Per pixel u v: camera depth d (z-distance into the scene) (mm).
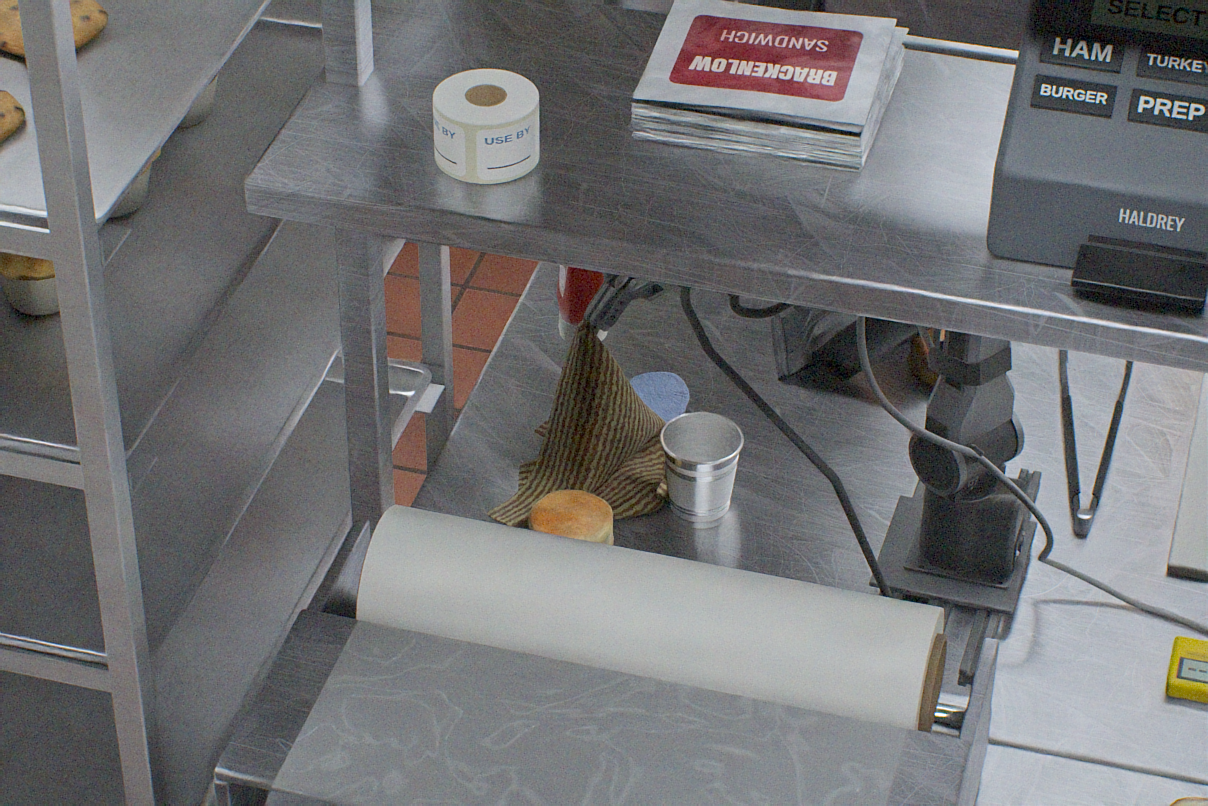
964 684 2445
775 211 2026
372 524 2426
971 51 2195
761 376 2796
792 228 2009
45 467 2025
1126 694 2443
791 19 2160
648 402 2755
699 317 2873
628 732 2158
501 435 2719
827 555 2584
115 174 1979
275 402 2427
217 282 2222
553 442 2629
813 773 2125
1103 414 2752
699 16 2165
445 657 2222
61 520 2301
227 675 2449
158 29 2136
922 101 2145
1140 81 1939
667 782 2117
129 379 2122
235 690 2434
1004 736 2402
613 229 2006
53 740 2384
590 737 2153
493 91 2061
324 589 2302
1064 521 2625
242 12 2157
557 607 2224
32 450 2046
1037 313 1934
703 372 2800
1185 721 2418
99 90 2066
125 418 2085
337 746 2144
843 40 2134
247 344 2492
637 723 2166
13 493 2328
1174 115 1923
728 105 2064
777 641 2189
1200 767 2374
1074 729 2409
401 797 2102
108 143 2010
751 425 2734
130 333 2168
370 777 2118
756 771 2126
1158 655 2482
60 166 1823
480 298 4434
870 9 4142
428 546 2259
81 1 2142
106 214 1903
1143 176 1917
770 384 2786
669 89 2081
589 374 2581
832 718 2172
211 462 2362
